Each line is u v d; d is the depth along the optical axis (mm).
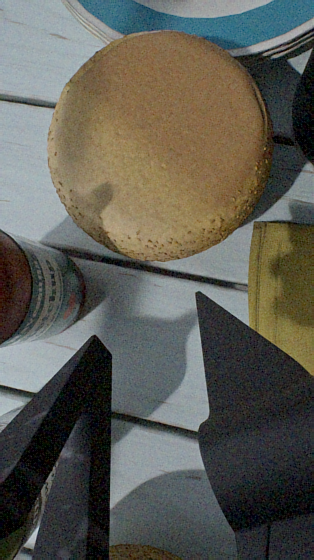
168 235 220
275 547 56
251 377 81
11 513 90
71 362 129
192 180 218
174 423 284
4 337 195
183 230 219
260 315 275
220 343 97
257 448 59
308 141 262
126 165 223
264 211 285
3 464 97
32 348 296
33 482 98
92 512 111
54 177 235
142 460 284
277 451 58
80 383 124
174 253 230
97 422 125
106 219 225
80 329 294
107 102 227
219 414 72
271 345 87
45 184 302
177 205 218
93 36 305
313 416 58
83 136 227
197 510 279
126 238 225
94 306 294
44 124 305
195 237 222
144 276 291
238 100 218
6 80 310
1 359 298
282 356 82
